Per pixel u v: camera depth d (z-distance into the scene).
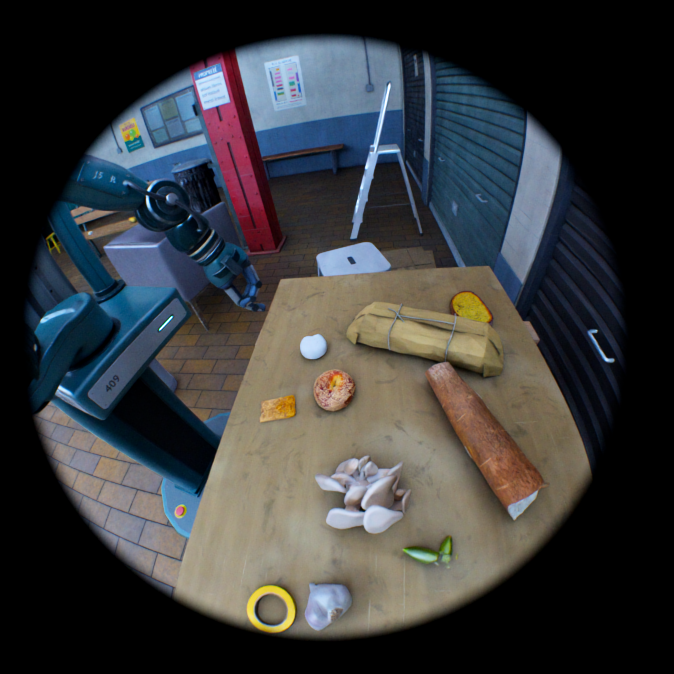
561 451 0.404
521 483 0.324
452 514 0.377
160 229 0.364
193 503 0.897
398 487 0.420
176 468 0.821
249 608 0.313
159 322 0.502
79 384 0.371
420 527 0.373
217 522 0.417
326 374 0.565
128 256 1.652
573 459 0.388
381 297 0.774
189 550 0.387
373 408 0.529
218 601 0.329
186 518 0.861
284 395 0.583
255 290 0.481
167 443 0.781
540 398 0.481
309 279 0.902
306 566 0.358
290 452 0.491
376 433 0.492
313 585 0.331
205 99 1.784
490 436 0.386
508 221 1.183
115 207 0.301
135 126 4.609
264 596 0.333
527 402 0.481
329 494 0.429
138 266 1.682
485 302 0.695
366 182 2.268
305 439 0.505
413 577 0.328
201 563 0.372
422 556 0.330
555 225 0.840
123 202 0.298
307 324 0.739
